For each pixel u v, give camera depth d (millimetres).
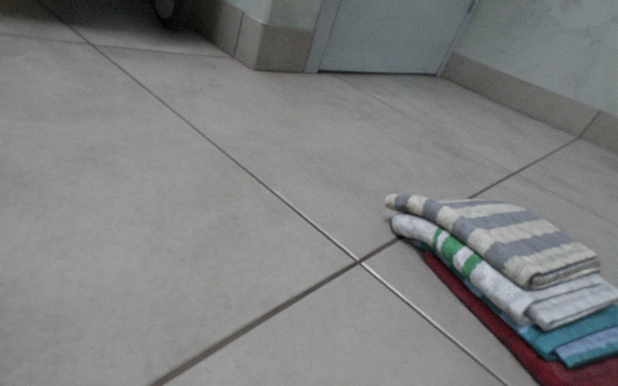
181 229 342
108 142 418
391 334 320
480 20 1344
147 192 370
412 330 331
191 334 263
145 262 301
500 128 1047
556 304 354
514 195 670
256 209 401
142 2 931
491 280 348
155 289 283
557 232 435
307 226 405
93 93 496
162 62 662
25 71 486
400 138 736
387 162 619
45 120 415
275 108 659
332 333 301
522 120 1222
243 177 445
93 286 271
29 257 276
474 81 1379
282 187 454
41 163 359
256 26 765
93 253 294
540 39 1255
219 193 404
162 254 312
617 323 384
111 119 458
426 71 1346
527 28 1270
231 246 344
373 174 564
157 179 391
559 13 1219
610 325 377
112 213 333
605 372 346
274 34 782
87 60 570
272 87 745
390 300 352
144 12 870
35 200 320
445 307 370
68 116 435
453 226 379
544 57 1257
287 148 545
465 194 609
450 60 1415
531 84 1282
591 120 1211
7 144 366
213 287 300
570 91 1233
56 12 685
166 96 558
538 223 439
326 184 494
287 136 579
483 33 1345
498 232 391
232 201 400
